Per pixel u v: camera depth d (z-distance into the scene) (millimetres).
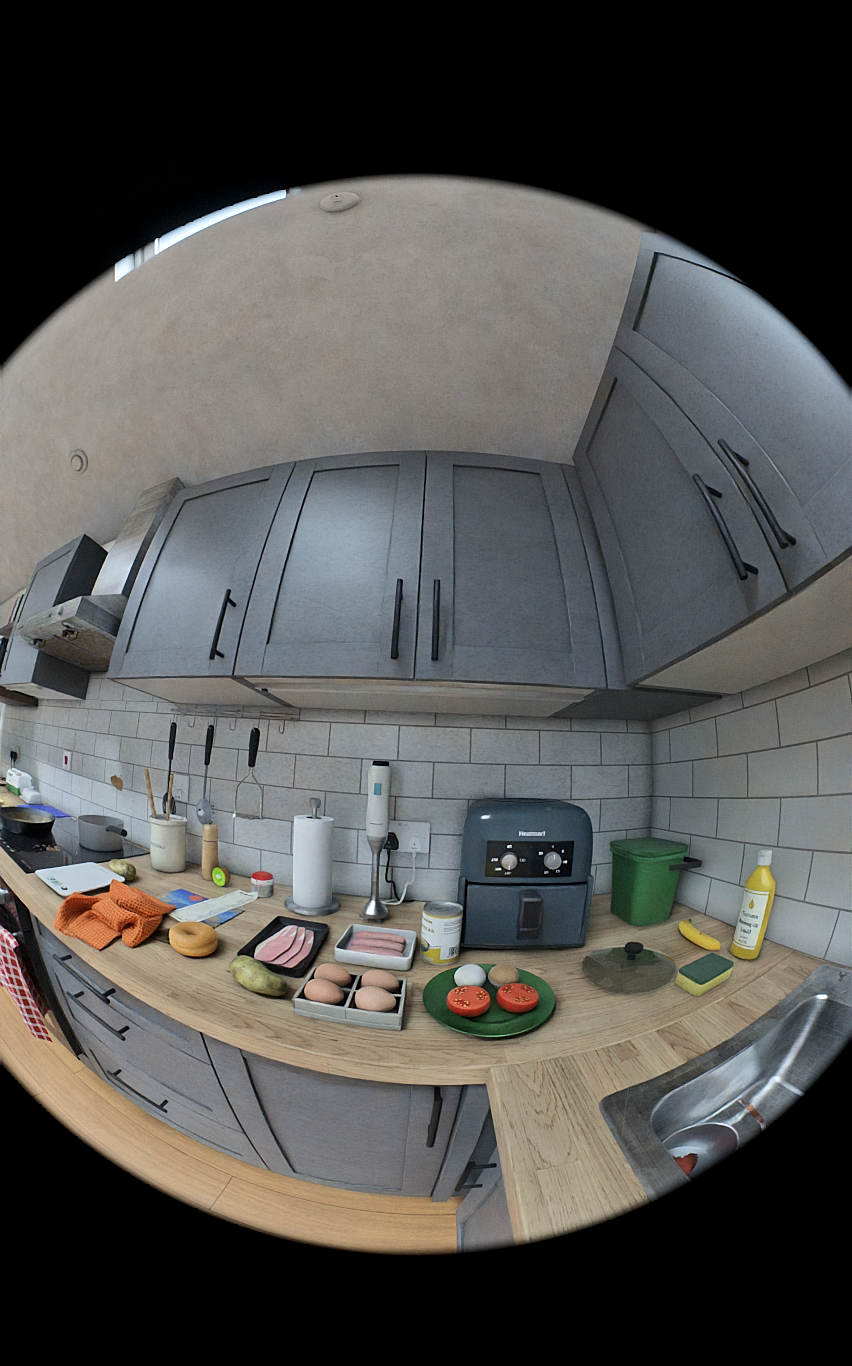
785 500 147
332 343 599
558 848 564
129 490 974
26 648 745
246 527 735
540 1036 280
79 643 721
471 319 513
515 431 894
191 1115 205
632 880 607
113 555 873
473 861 594
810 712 313
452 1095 253
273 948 473
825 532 107
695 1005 236
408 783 905
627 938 517
